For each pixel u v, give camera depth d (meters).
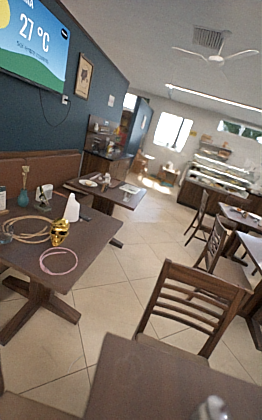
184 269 0.919
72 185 1.877
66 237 1.085
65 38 1.703
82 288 1.691
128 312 1.606
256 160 6.367
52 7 1.555
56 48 1.650
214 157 6.696
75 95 2.245
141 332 1.013
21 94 1.578
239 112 5.352
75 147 2.677
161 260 2.428
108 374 0.558
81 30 1.958
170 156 7.103
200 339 1.575
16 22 1.265
